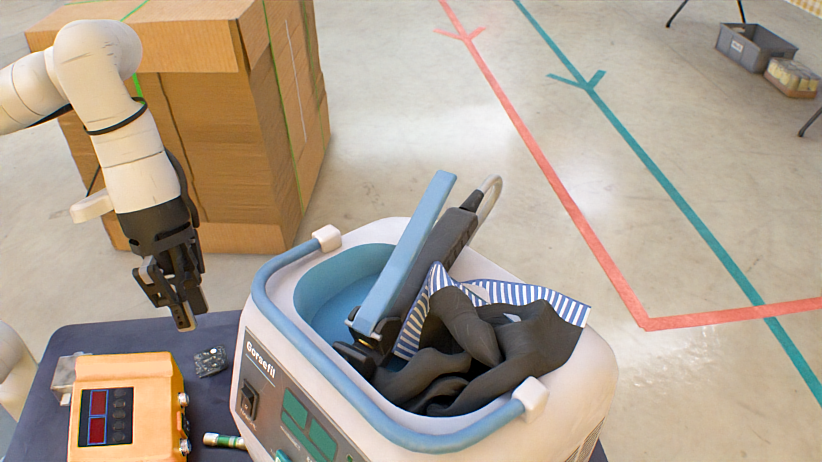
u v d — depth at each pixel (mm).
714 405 1472
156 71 1502
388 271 449
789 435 1387
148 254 595
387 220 578
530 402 374
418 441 341
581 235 2023
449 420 374
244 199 1789
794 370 1548
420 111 2781
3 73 541
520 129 2629
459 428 370
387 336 440
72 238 2026
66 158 2465
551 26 3693
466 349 431
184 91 1543
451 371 418
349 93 2939
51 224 2092
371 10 3964
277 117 1773
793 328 1671
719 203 2170
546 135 2585
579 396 420
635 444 1391
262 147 1660
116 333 728
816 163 2409
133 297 1794
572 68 3165
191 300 682
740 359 1588
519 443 380
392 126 2664
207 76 1511
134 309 1753
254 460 568
